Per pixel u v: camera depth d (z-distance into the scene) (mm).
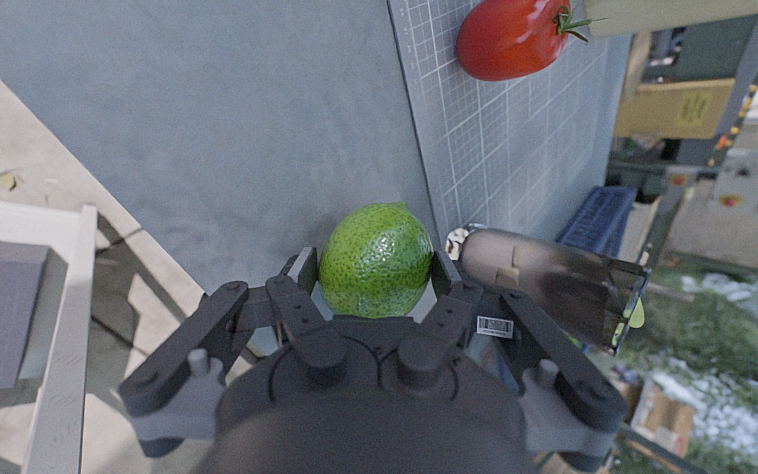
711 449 5371
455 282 137
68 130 103
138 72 111
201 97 126
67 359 245
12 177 616
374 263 146
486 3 185
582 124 462
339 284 151
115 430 883
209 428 79
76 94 102
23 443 749
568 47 350
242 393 77
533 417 80
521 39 173
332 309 162
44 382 219
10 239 540
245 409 73
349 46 165
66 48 98
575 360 89
